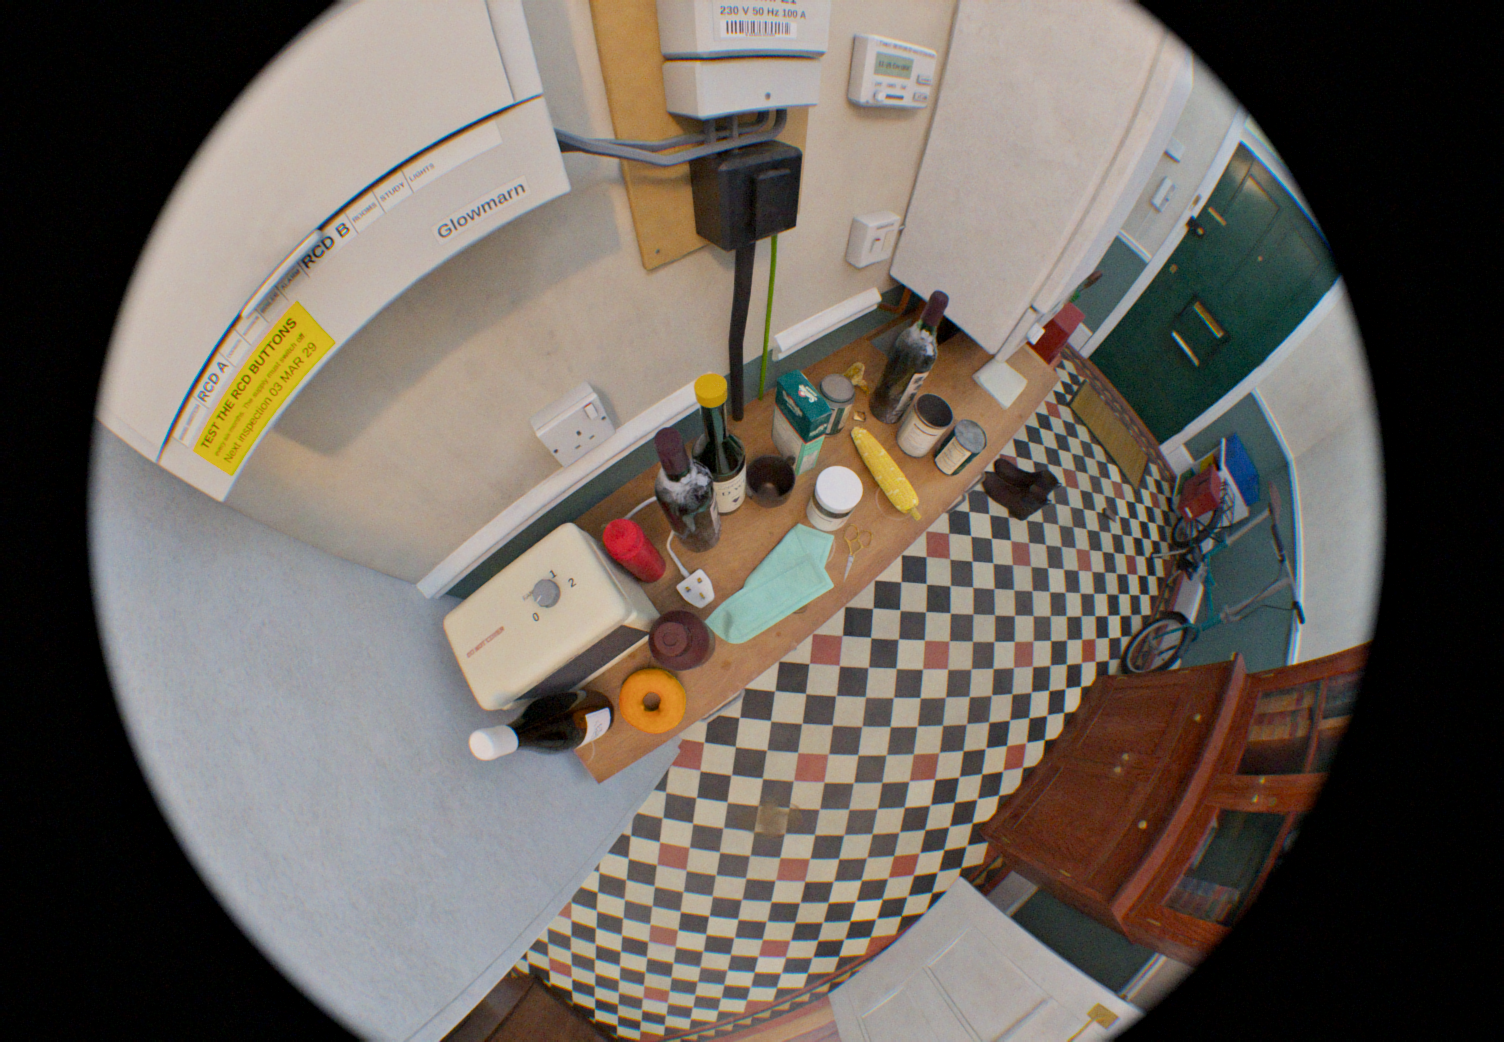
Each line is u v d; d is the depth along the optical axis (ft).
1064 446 5.313
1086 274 1.518
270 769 0.310
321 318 0.374
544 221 0.817
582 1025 1.772
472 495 1.457
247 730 0.303
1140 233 3.245
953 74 0.789
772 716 4.097
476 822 0.894
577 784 1.680
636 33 0.424
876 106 0.959
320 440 0.740
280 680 0.505
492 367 1.094
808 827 3.571
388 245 0.389
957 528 4.843
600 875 3.292
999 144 0.942
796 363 2.415
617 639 1.513
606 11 0.332
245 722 0.309
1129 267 3.934
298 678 0.580
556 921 2.920
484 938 0.487
